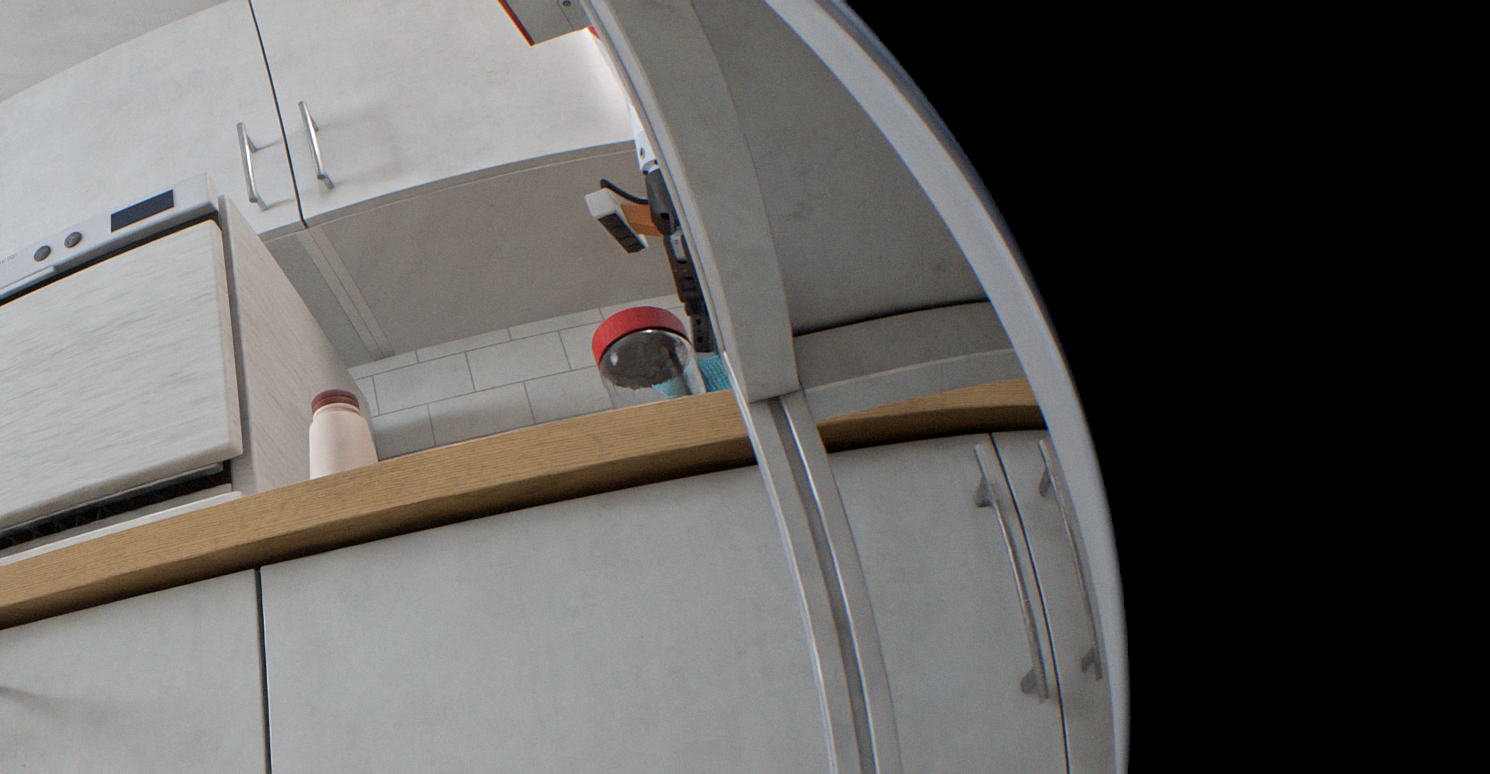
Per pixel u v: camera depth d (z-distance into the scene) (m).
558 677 0.520
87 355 0.854
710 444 0.470
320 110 1.065
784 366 0.339
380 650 0.589
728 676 0.459
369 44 1.049
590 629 0.515
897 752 0.299
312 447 0.687
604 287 1.076
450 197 0.964
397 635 0.585
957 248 0.225
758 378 0.354
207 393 0.765
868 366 0.324
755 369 0.347
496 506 0.572
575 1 0.288
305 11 1.135
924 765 0.368
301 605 0.628
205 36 1.238
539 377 1.157
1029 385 0.293
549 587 0.535
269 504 0.635
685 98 0.208
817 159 0.235
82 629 0.726
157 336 0.812
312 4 1.132
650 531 0.503
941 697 0.366
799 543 0.351
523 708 0.528
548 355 1.155
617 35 0.201
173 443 0.771
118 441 0.805
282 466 0.831
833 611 0.339
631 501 0.514
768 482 0.374
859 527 0.418
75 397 0.848
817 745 0.417
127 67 1.318
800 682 0.430
